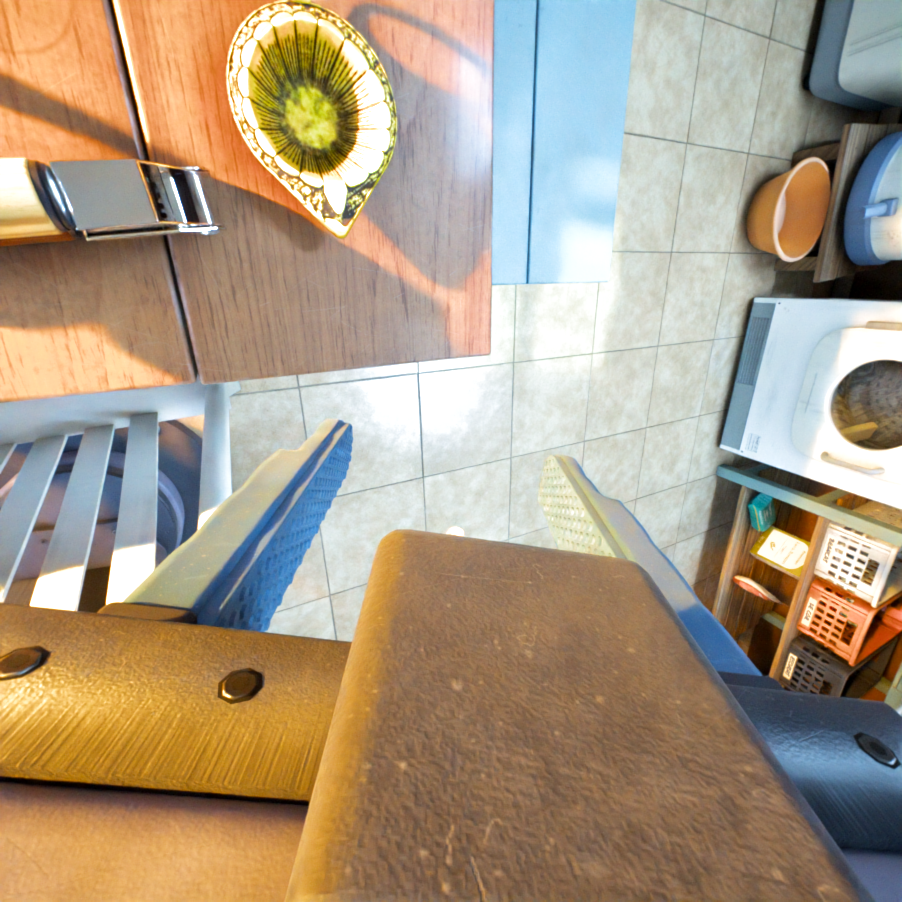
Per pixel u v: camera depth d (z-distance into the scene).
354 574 1.259
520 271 0.685
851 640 1.650
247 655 0.056
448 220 0.301
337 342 0.293
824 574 1.679
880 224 1.416
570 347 1.359
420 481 1.262
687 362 1.631
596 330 1.385
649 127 1.243
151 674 0.051
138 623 0.057
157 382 0.254
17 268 0.214
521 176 0.638
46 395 0.234
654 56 1.182
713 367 1.710
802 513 2.182
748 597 2.187
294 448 1.070
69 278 0.223
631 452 1.645
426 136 0.278
